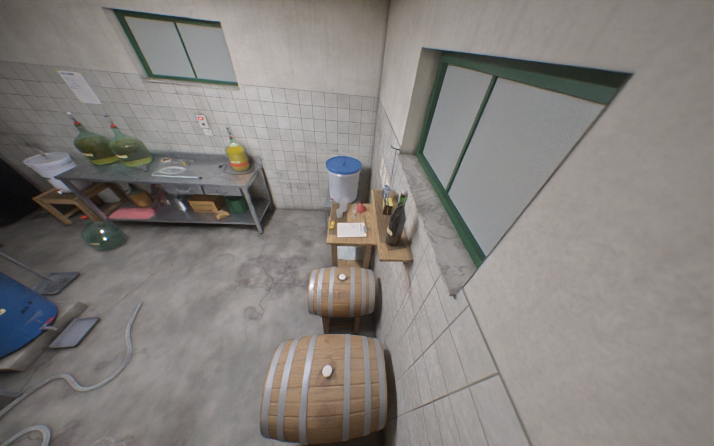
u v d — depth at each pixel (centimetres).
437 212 89.3
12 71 207.5
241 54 209.0
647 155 22.6
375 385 117.0
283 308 223.7
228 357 186.3
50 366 170.3
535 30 37.0
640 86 23.3
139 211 282.1
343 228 212.2
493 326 45.2
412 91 109.6
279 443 150.5
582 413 28.0
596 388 26.5
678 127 20.6
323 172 305.2
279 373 116.1
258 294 232.8
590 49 28.4
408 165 121.6
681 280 20.1
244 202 292.1
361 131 267.7
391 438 131.9
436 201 95.6
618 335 24.6
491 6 49.1
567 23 31.5
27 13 181.8
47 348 178.9
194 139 262.6
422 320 85.5
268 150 277.8
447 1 72.4
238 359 185.9
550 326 32.7
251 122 252.7
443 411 65.5
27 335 167.5
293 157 286.6
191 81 230.2
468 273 66.1
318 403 108.7
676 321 20.3
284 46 206.7
